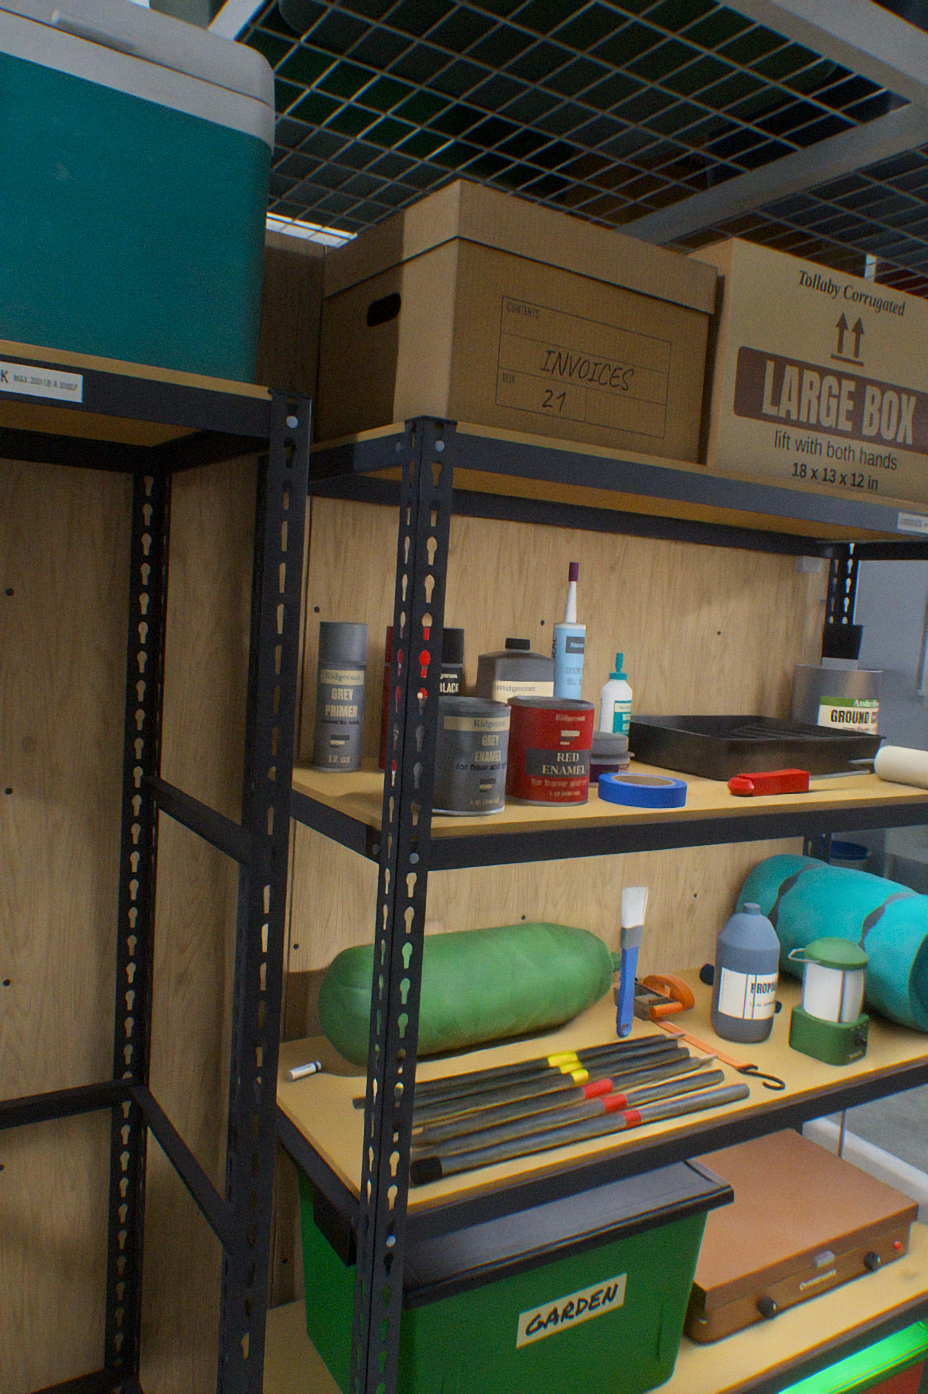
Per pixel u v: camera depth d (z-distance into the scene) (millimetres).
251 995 981
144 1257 1460
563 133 1488
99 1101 1371
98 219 923
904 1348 1712
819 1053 1558
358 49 1295
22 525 1271
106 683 1345
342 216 1849
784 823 1363
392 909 1059
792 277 1350
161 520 1333
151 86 933
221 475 1395
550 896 1777
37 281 902
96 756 1349
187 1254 1494
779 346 1352
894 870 5712
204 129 966
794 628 2027
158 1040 1436
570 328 1179
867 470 1461
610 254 1194
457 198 1078
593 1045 1564
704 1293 1503
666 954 1940
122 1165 1428
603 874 1835
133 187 937
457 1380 1231
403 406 1176
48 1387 1376
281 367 1422
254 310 1023
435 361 1120
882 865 5777
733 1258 1582
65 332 920
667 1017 1693
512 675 1496
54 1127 1373
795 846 2101
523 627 1685
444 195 1099
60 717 1320
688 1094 1421
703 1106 1377
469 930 1549
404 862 1057
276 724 964
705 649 1906
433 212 1117
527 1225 1299
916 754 1583
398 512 1542
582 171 1906
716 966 1633
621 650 1800
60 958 1353
